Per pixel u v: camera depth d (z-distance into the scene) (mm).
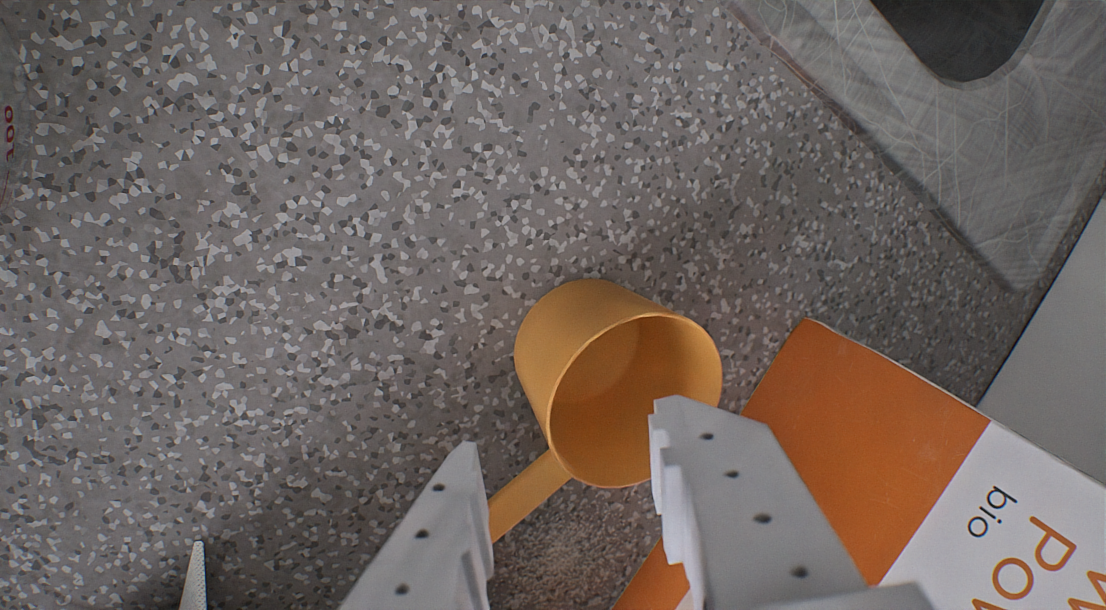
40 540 188
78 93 158
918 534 193
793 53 224
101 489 191
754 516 82
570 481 252
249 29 169
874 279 276
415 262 204
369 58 182
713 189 234
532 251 217
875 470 213
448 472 101
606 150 215
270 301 193
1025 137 282
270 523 214
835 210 256
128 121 165
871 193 260
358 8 176
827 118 242
